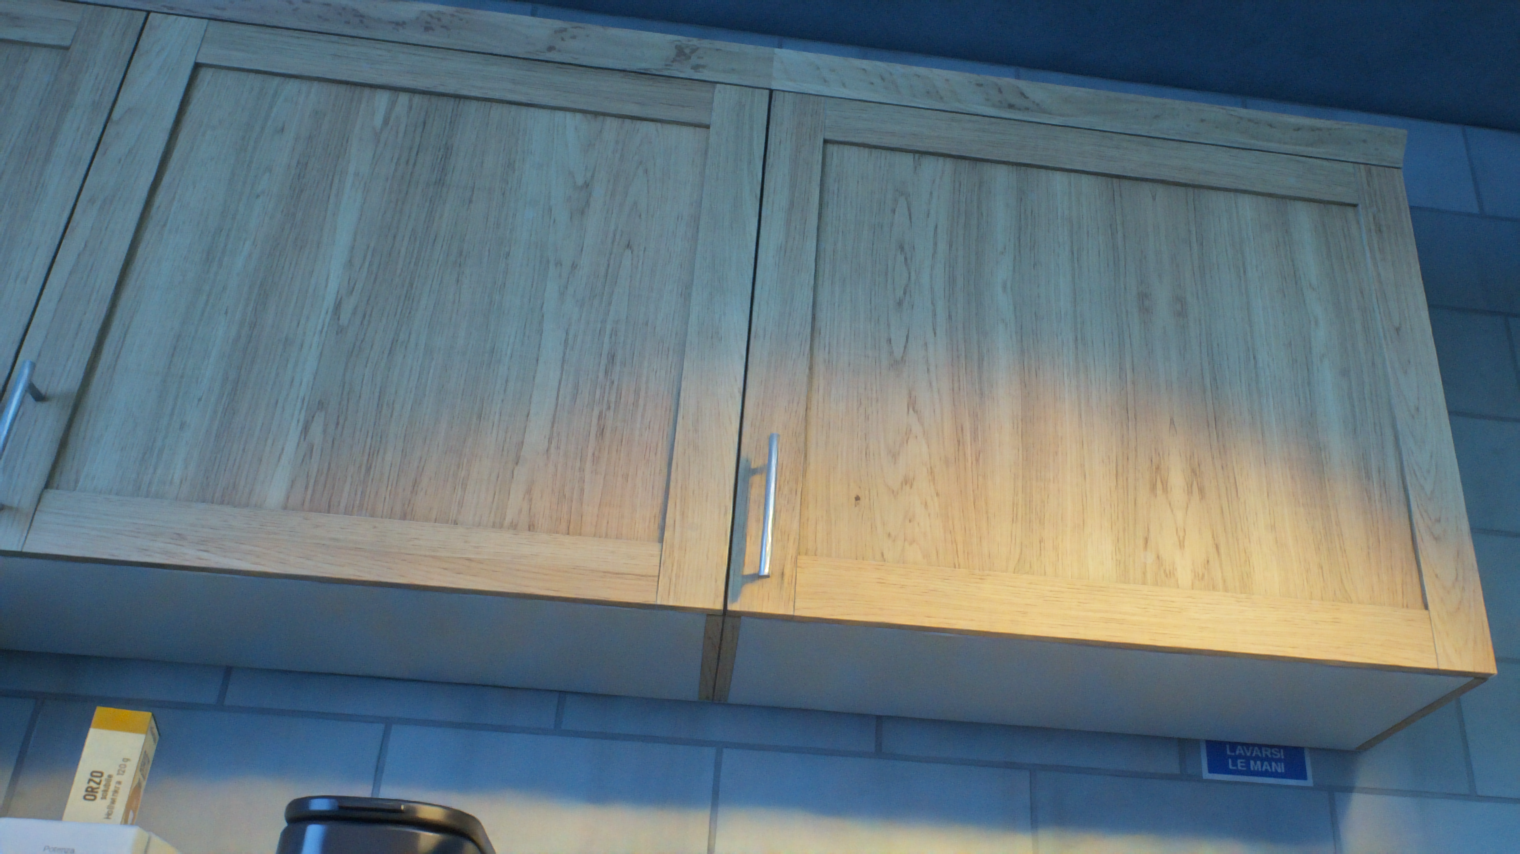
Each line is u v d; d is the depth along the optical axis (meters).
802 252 1.636
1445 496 1.606
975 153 1.746
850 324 1.608
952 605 1.452
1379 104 2.330
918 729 1.728
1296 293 1.725
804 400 1.542
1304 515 1.575
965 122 1.768
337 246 1.557
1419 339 1.709
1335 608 1.516
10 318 1.449
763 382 1.545
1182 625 1.480
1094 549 1.516
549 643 1.522
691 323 1.567
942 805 1.688
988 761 1.722
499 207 1.613
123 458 1.404
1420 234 2.237
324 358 1.489
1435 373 1.688
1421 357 1.696
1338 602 1.529
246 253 1.536
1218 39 2.210
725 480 1.481
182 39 1.650
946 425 1.563
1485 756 1.823
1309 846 1.731
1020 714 1.698
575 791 1.632
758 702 1.690
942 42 2.237
